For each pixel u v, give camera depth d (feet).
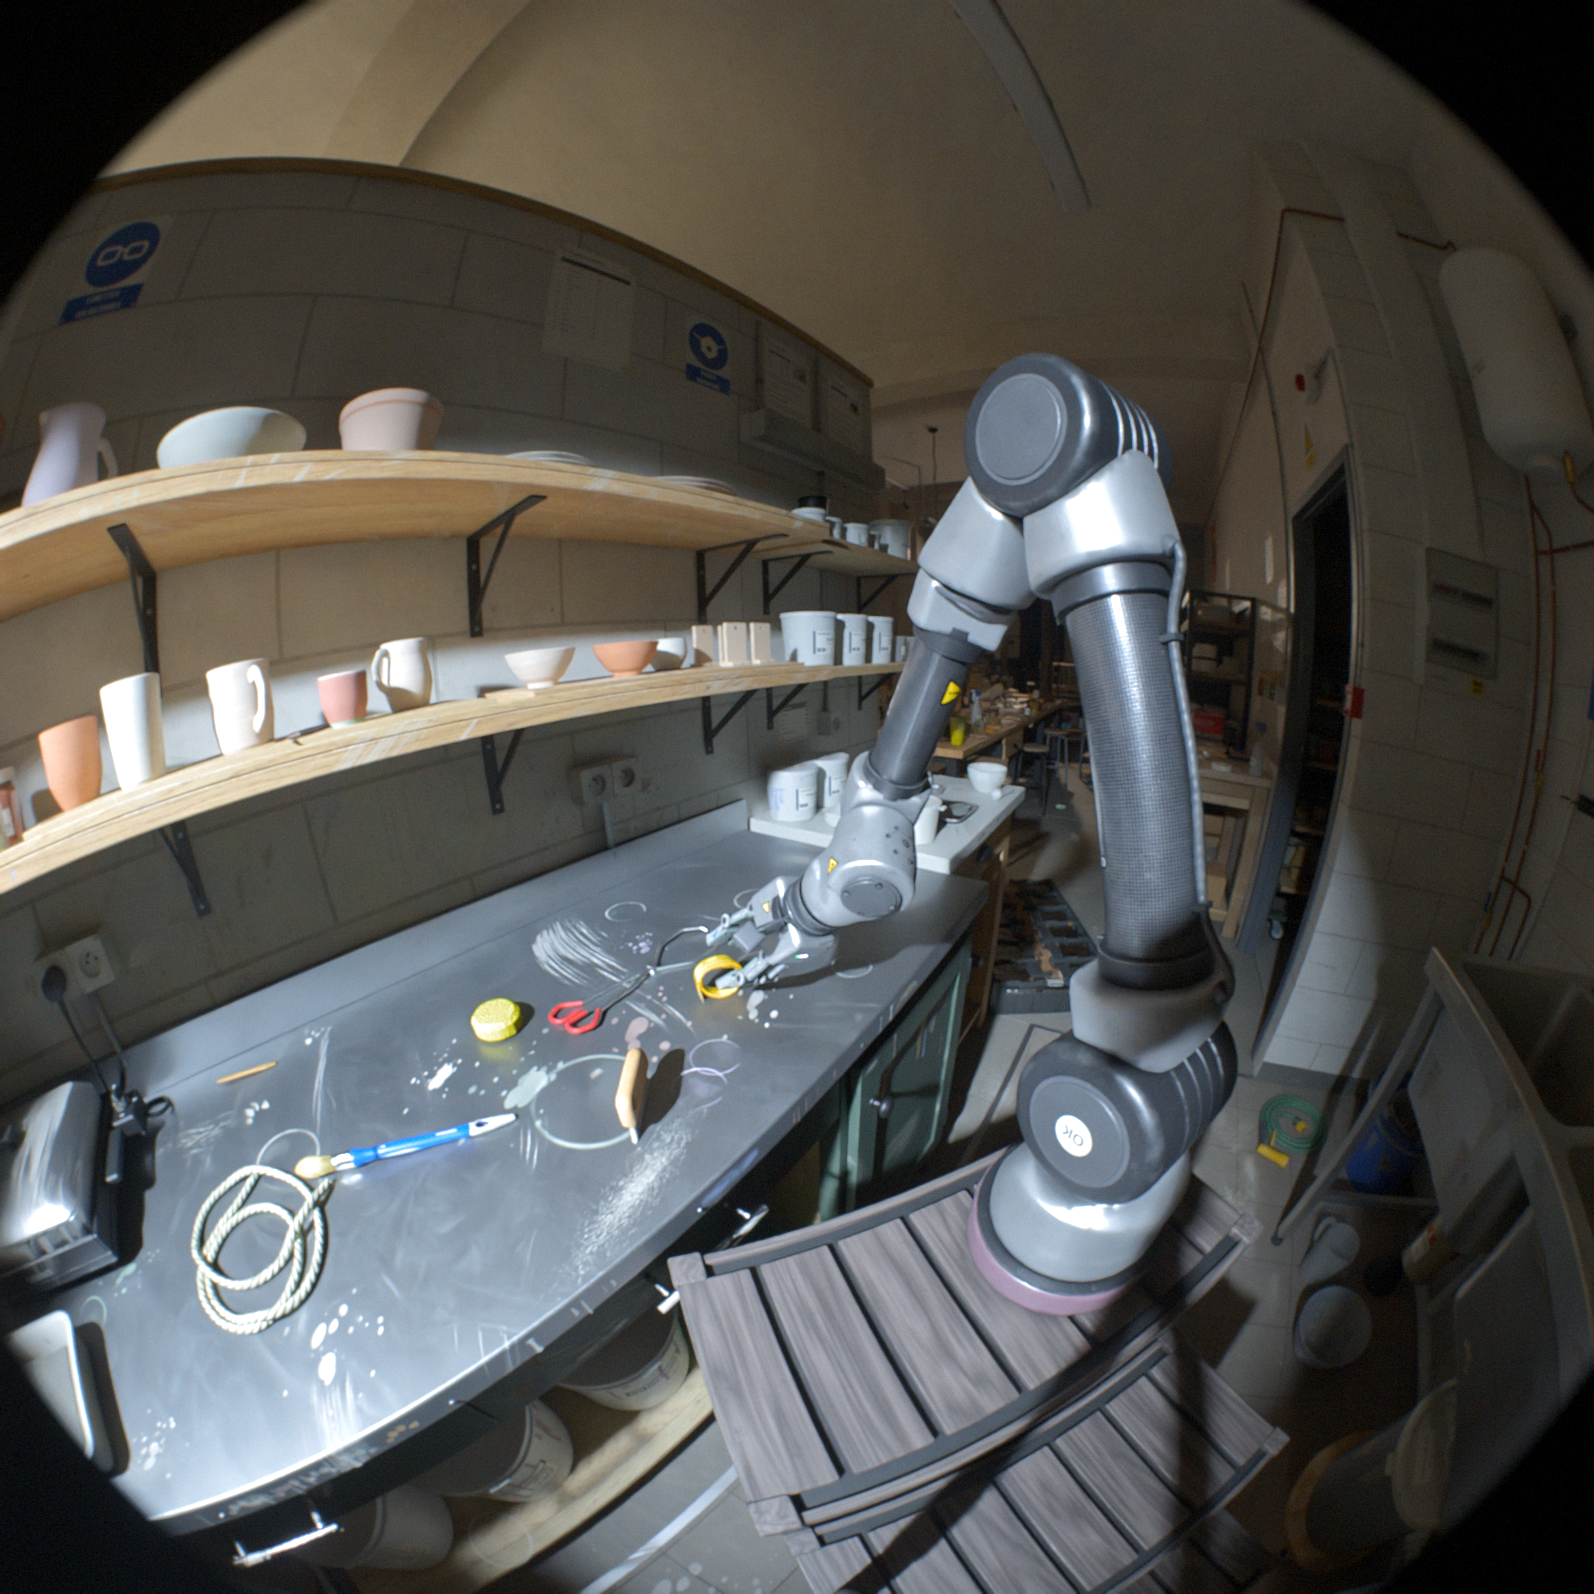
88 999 0.831
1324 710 9.309
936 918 3.025
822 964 2.623
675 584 3.567
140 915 1.137
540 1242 1.143
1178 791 0.822
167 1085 1.131
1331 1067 3.900
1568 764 1.317
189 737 1.317
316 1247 0.848
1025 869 10.708
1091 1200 0.891
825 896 1.631
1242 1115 4.097
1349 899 3.634
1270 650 6.885
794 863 3.857
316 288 1.020
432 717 1.641
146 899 1.168
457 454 1.443
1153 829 0.843
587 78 1.524
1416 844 3.067
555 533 2.594
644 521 2.625
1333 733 9.282
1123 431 0.721
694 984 2.467
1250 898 6.837
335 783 1.990
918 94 2.131
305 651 1.742
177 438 0.628
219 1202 0.813
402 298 1.432
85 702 0.809
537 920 3.043
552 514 2.212
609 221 4.246
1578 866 1.155
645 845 3.691
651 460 3.131
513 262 1.805
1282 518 5.426
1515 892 2.027
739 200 4.209
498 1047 1.950
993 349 7.614
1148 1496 0.561
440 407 1.516
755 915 1.936
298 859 1.860
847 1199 2.664
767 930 1.767
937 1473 0.596
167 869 1.268
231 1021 1.499
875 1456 0.654
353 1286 0.804
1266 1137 3.619
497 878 2.846
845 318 7.671
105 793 0.845
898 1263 1.196
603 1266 1.105
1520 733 2.018
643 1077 1.703
